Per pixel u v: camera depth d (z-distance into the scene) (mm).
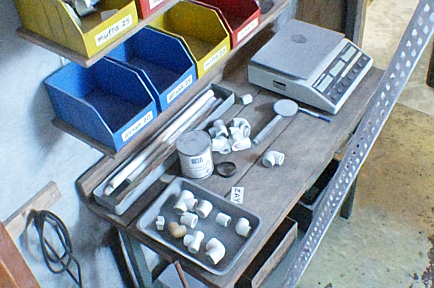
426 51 3218
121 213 1495
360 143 537
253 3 1527
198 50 1489
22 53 1184
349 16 2669
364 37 3365
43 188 1394
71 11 1102
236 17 1596
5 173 1273
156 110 1293
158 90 1376
